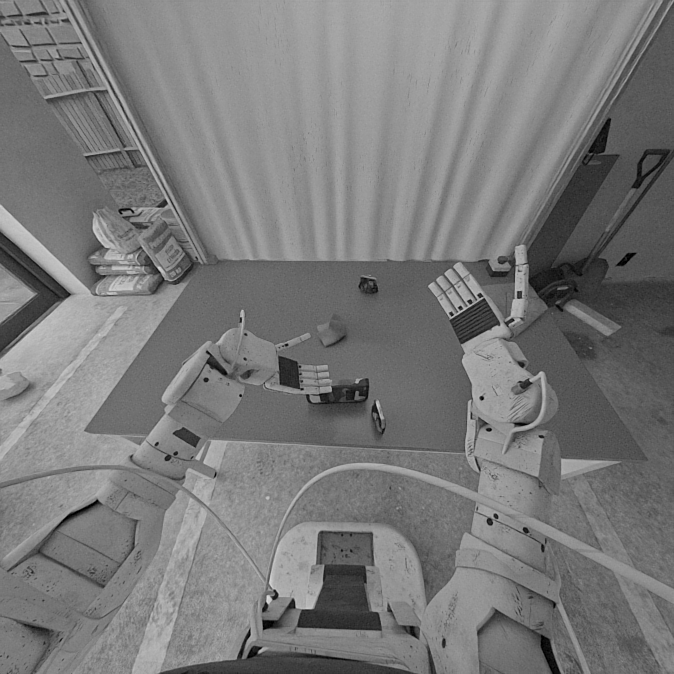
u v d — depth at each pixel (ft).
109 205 8.514
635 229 6.490
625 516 3.943
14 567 0.885
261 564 3.723
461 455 4.590
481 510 1.043
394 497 4.207
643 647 3.110
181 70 2.570
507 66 2.409
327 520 4.037
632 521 3.900
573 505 4.055
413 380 2.670
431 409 2.457
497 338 1.325
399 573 2.722
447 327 3.134
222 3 2.228
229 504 4.222
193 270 8.660
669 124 4.890
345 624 1.142
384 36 2.303
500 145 2.898
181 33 2.362
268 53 2.434
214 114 2.820
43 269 7.302
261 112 2.789
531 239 3.543
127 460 1.122
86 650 0.908
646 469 4.348
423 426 2.353
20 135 6.223
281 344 1.990
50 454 4.846
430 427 2.345
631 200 5.962
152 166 3.120
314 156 3.076
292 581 2.710
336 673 0.292
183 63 2.524
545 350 2.861
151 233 7.114
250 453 4.735
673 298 7.006
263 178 3.309
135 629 3.348
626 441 2.209
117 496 1.050
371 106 2.682
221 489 4.368
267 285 3.796
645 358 5.785
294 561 2.813
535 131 2.756
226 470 4.560
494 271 3.667
